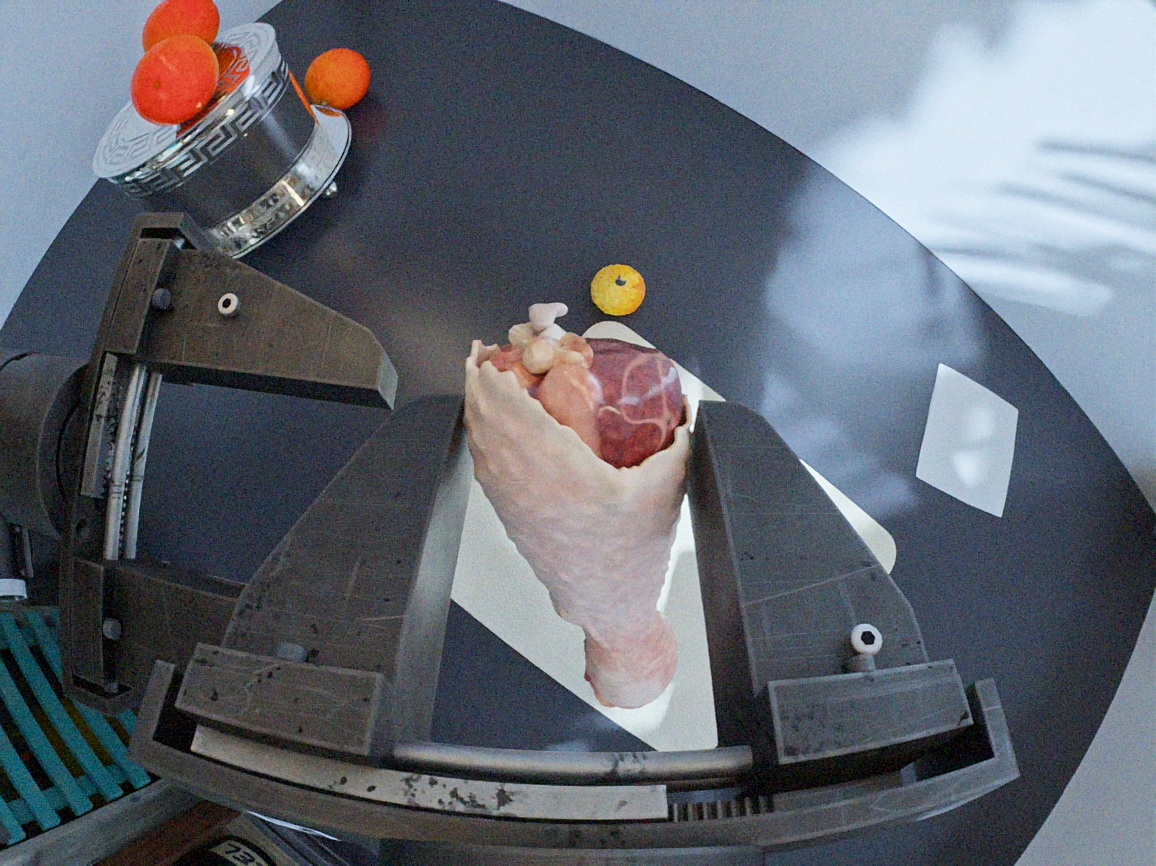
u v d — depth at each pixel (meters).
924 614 0.429
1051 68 0.231
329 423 0.461
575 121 0.522
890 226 0.503
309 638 0.080
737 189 0.506
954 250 0.470
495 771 0.072
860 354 0.475
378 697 0.068
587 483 0.106
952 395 0.466
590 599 0.134
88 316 0.486
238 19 0.552
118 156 0.315
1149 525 0.439
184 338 0.121
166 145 0.313
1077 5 0.170
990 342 0.480
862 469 0.455
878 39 0.333
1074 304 0.384
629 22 0.496
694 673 0.419
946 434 0.459
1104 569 0.431
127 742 0.837
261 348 0.125
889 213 0.501
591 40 0.549
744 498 0.106
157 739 0.062
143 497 0.446
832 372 0.471
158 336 0.120
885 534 0.440
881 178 0.469
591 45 0.547
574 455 0.105
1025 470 0.454
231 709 0.063
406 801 0.063
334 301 0.483
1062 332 0.423
